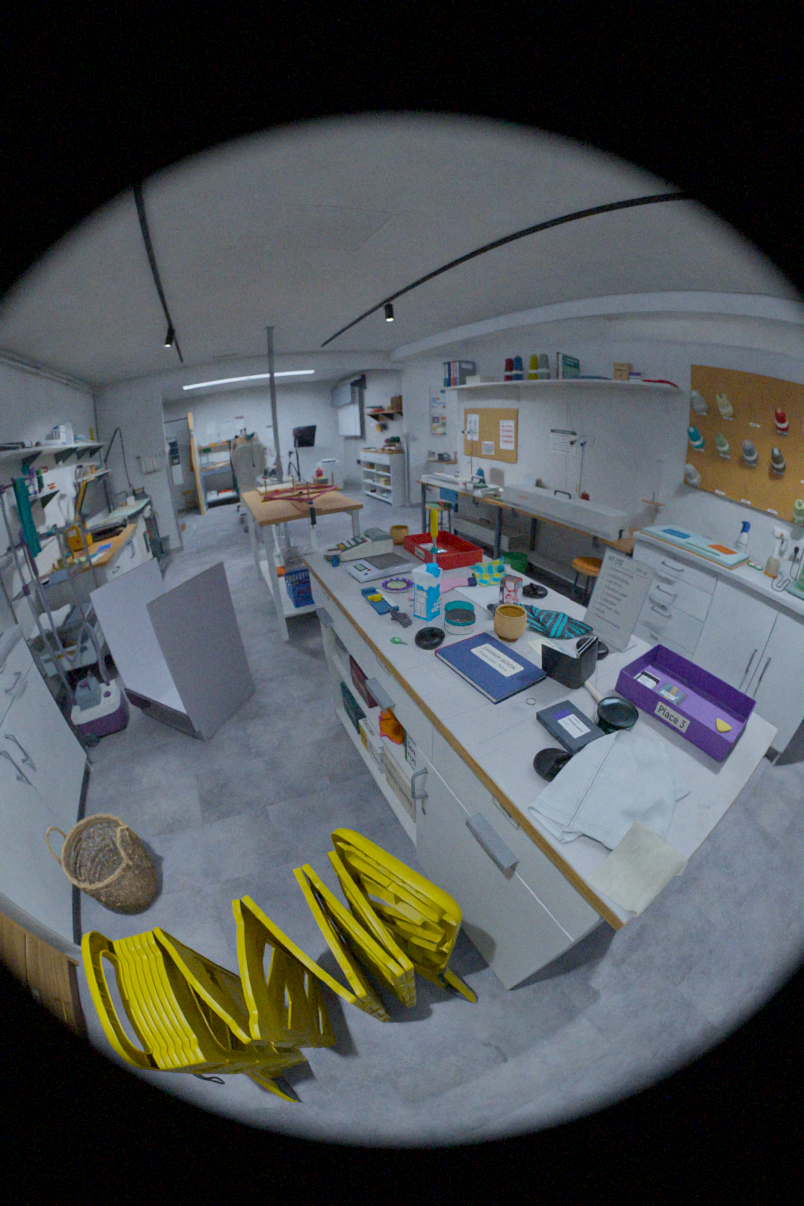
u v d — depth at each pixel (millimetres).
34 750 1058
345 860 726
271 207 911
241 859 1281
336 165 664
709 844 1144
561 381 2458
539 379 2702
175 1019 324
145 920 964
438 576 1003
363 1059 633
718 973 644
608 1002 711
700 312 1363
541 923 556
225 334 2889
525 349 2880
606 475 2664
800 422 1138
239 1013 416
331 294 2286
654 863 403
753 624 1451
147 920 966
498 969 799
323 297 2336
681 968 729
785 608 1260
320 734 1919
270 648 2638
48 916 665
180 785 1581
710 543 1805
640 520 2510
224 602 1872
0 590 1460
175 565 4378
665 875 378
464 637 971
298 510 2441
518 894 616
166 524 4665
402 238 1393
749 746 560
